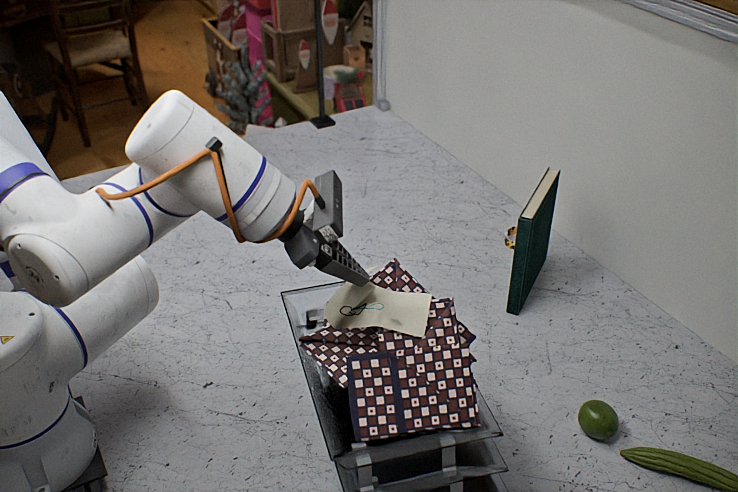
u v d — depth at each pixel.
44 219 0.863
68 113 4.293
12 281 1.172
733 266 1.385
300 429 1.328
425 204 1.926
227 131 0.907
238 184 0.896
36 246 0.837
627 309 1.580
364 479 0.987
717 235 1.397
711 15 1.243
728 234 1.375
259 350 1.494
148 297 1.251
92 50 3.888
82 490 1.181
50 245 0.840
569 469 1.250
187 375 1.440
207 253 1.764
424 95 2.175
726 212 1.365
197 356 1.482
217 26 4.255
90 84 4.170
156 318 1.577
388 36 2.261
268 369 1.450
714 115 1.328
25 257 0.853
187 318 1.576
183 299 1.627
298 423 1.339
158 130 0.849
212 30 4.141
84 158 3.855
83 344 1.148
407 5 2.117
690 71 1.346
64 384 1.157
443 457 1.007
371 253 1.755
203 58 4.950
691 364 1.446
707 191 1.389
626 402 1.369
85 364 1.176
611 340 1.504
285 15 3.405
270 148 2.185
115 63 4.463
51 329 1.110
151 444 1.305
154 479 1.245
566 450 1.283
